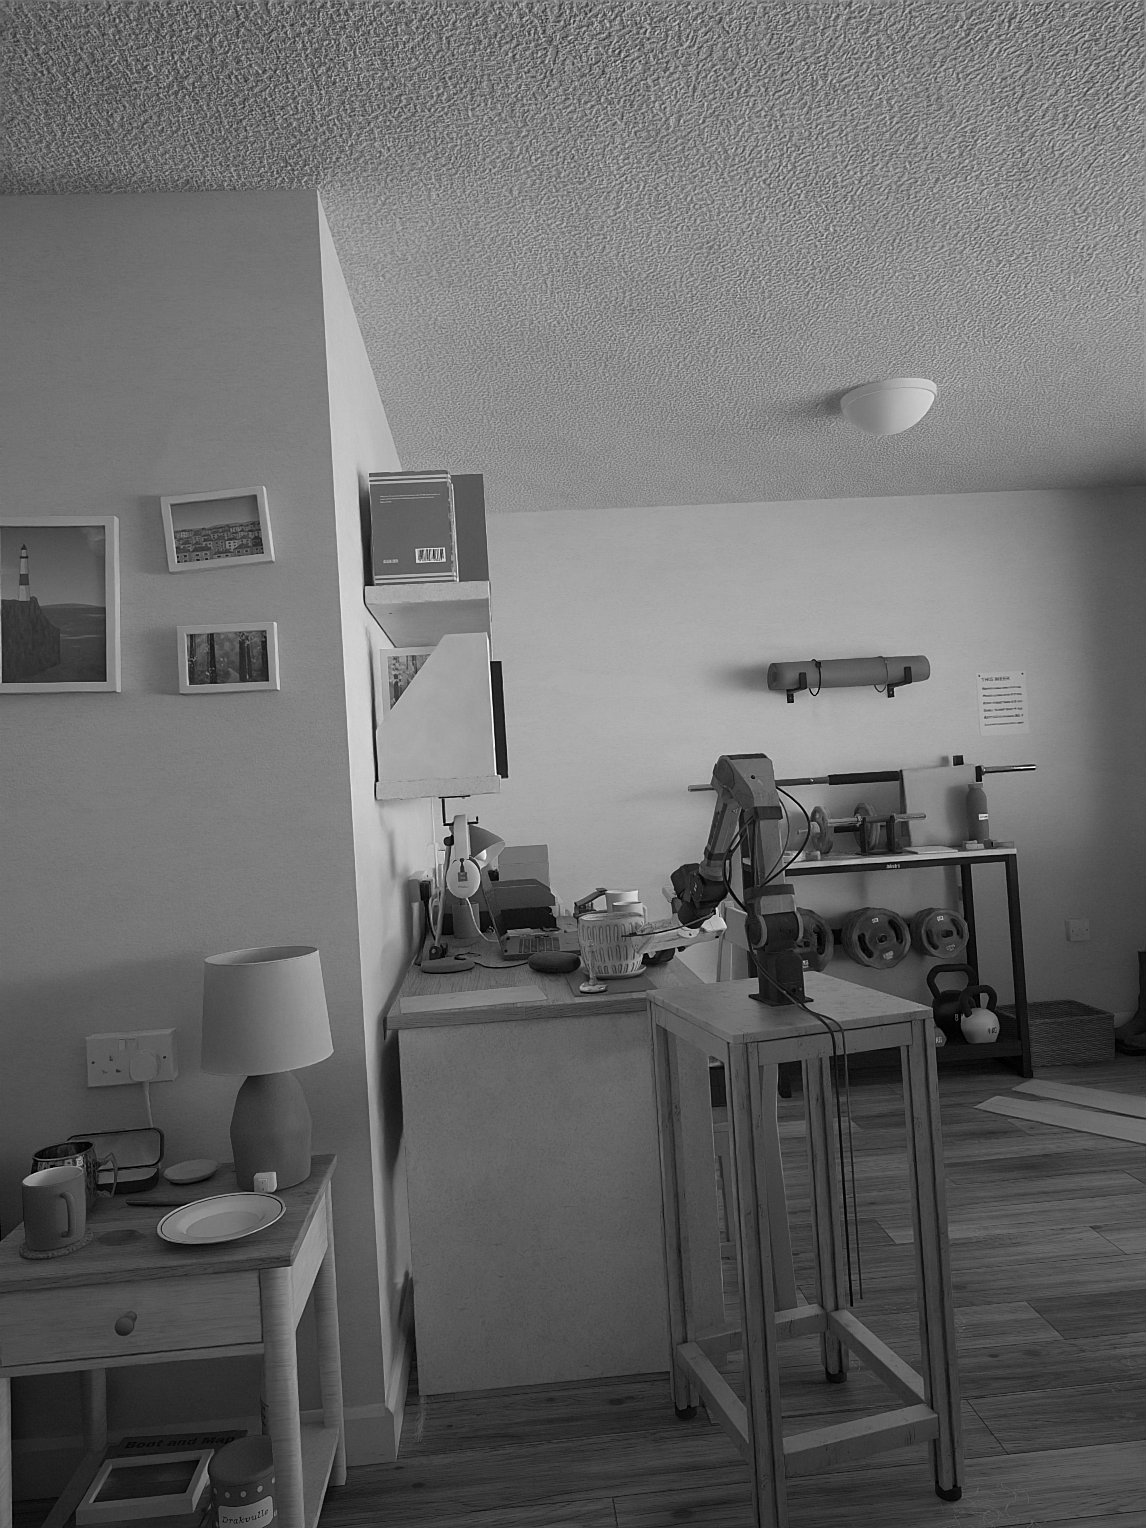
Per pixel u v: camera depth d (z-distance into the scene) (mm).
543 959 2413
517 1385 2059
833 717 4302
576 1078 2083
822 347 2775
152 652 1875
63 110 1663
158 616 1878
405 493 2284
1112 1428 1820
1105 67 1714
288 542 1897
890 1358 1828
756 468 3833
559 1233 2072
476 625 2622
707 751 4264
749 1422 1607
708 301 2467
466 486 2695
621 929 2251
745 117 1786
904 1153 3173
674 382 2956
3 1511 1427
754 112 1774
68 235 1886
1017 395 3232
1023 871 4337
